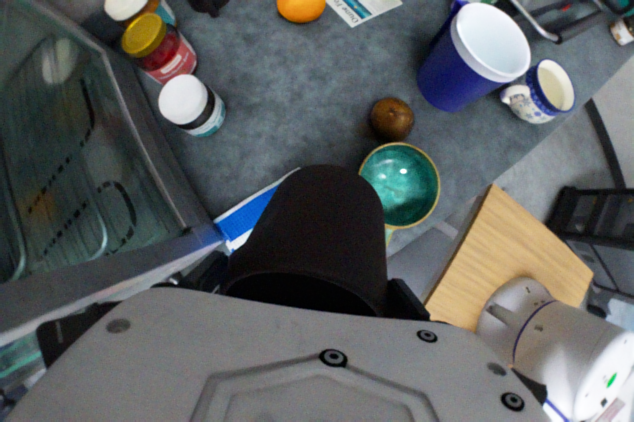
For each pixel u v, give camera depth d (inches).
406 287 4.82
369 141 14.34
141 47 9.37
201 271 3.89
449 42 9.71
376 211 6.13
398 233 14.56
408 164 13.64
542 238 19.10
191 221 11.31
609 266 36.47
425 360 1.99
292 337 2.06
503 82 9.54
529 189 51.17
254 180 14.21
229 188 14.18
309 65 14.07
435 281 19.70
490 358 2.10
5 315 2.13
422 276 40.79
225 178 14.15
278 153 14.20
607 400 8.16
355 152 14.33
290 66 14.04
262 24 13.87
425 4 14.13
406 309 4.15
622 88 36.54
